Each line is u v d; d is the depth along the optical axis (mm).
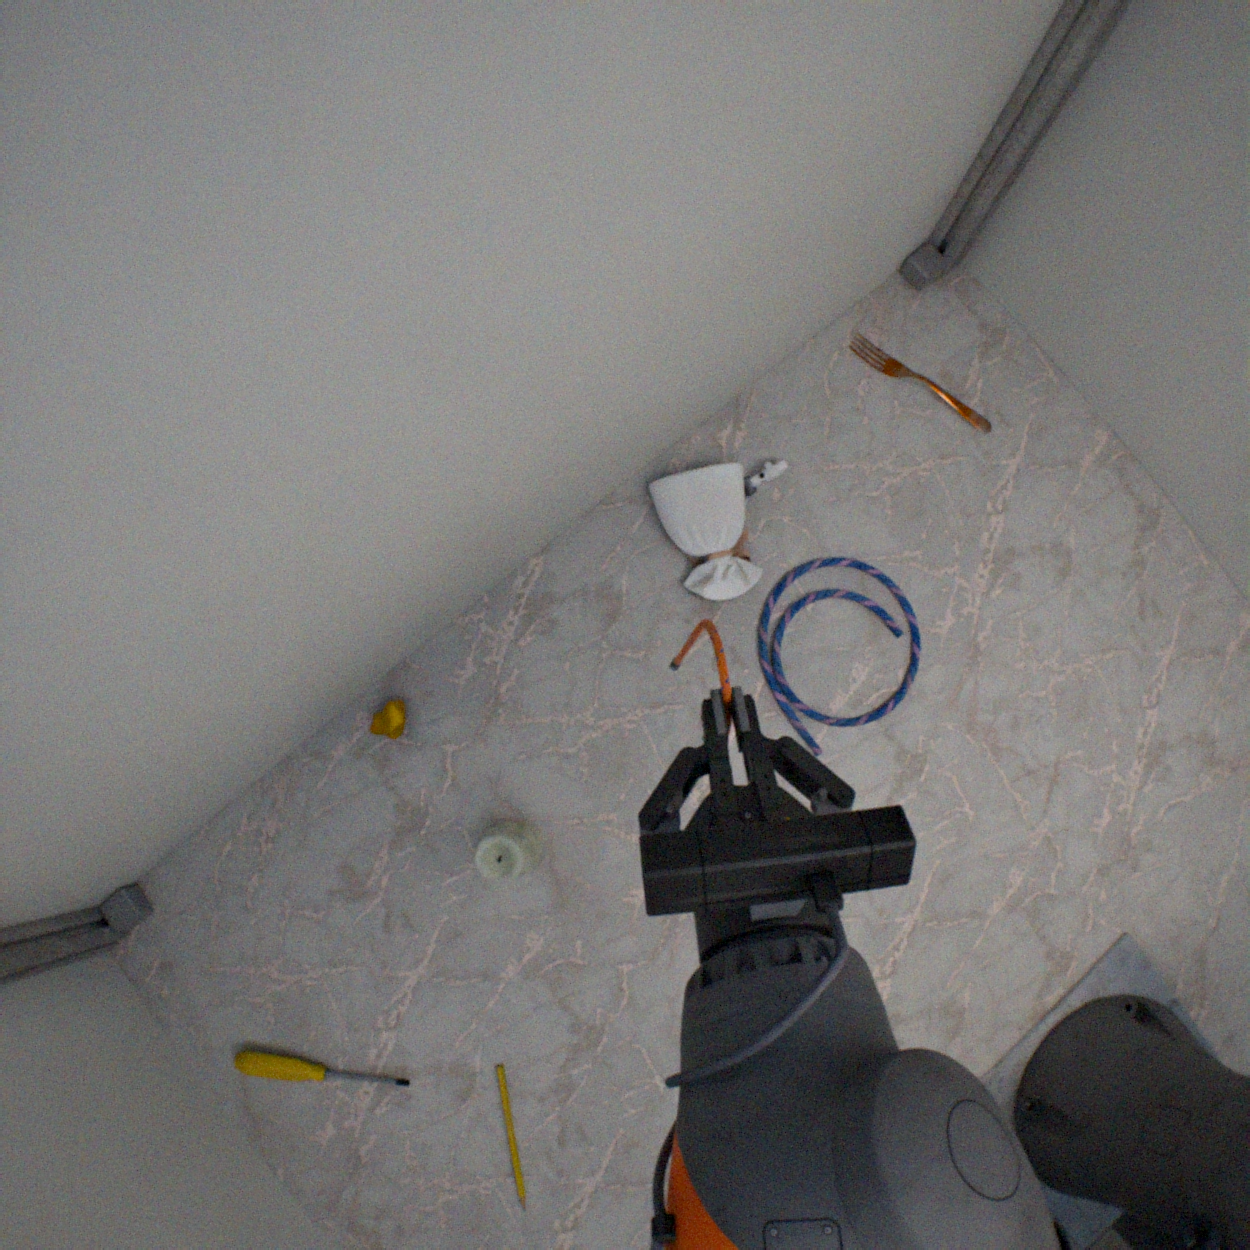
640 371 684
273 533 479
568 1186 801
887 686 899
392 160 301
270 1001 836
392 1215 792
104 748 536
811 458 945
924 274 952
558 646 907
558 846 869
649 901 374
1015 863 863
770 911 395
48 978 715
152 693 527
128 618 433
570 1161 806
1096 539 929
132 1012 799
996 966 842
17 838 539
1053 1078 770
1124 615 913
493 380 519
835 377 964
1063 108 709
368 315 375
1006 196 854
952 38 524
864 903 857
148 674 502
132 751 576
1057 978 838
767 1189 291
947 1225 256
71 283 240
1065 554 926
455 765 884
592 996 840
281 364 359
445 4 252
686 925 854
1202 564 924
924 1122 284
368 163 294
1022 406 959
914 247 948
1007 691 897
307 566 548
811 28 408
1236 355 723
